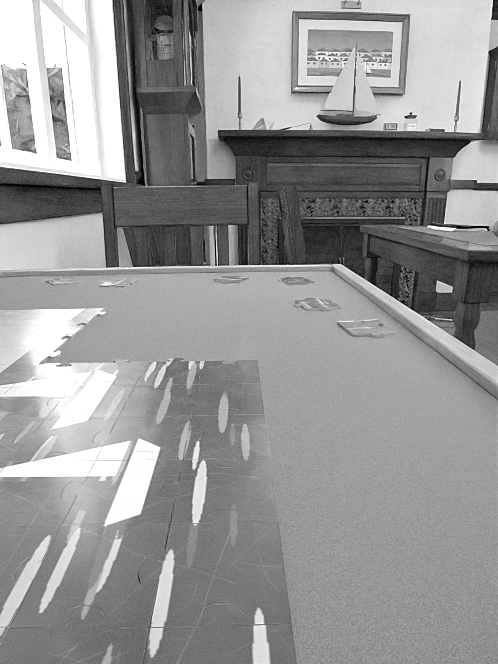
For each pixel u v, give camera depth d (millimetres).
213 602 104
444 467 160
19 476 153
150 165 2112
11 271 576
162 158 2103
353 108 2785
